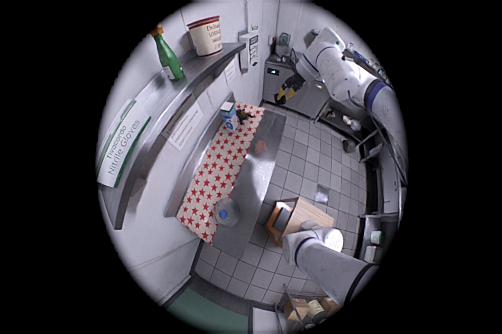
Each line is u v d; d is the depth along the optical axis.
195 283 0.882
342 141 1.792
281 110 2.083
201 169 0.690
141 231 0.324
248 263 1.168
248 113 0.830
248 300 0.935
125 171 0.144
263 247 1.248
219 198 0.626
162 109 0.203
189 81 0.241
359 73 0.151
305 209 0.695
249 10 0.436
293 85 0.366
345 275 0.121
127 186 0.141
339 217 1.333
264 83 1.684
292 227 0.655
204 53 0.289
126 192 0.139
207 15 0.249
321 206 1.417
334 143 1.820
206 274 1.079
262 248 1.243
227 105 0.581
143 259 0.312
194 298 0.650
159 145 0.381
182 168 0.591
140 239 0.313
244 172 0.685
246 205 0.614
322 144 1.803
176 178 0.557
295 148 1.764
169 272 0.564
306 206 0.702
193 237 0.956
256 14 0.532
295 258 0.343
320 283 0.174
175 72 0.223
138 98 0.204
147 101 0.230
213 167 0.695
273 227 1.127
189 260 0.944
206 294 0.794
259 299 0.949
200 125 0.635
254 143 0.759
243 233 0.557
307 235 0.411
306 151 1.746
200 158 0.721
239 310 0.720
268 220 1.278
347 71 0.142
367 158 1.428
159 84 0.260
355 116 1.723
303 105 1.730
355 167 1.634
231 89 0.825
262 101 2.148
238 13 0.386
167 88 0.242
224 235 0.551
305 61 0.261
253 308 0.799
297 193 1.501
